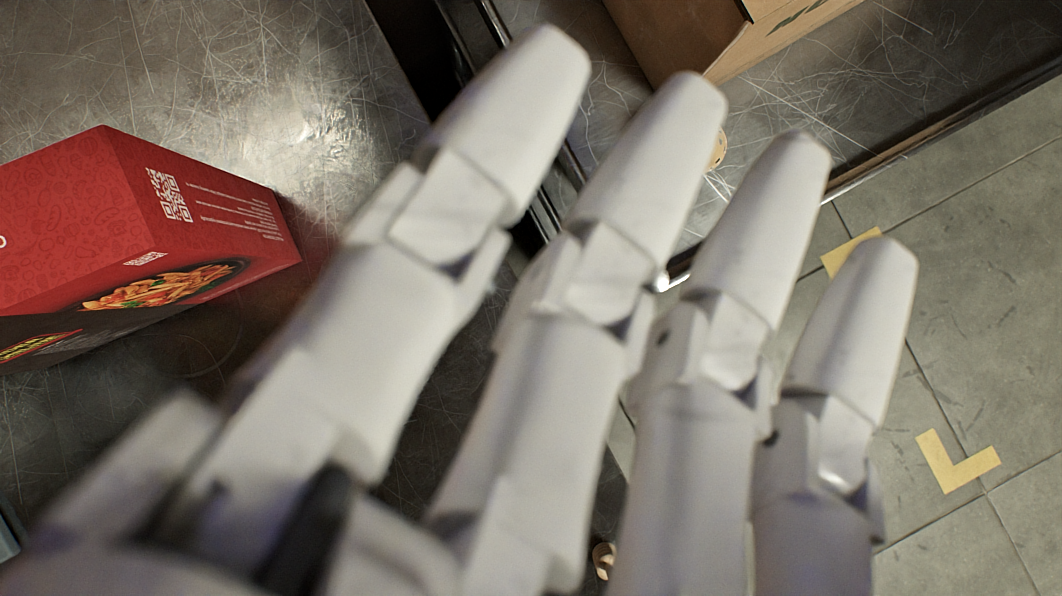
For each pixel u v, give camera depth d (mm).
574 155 555
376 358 56
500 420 62
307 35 517
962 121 542
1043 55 565
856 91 561
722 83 551
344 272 60
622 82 555
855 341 93
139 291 387
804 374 93
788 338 1415
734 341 88
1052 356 1432
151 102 515
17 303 307
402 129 521
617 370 73
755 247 91
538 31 81
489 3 529
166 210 332
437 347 63
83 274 307
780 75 559
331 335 55
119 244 307
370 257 62
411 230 69
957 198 1419
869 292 97
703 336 84
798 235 95
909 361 1423
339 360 54
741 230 93
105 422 519
